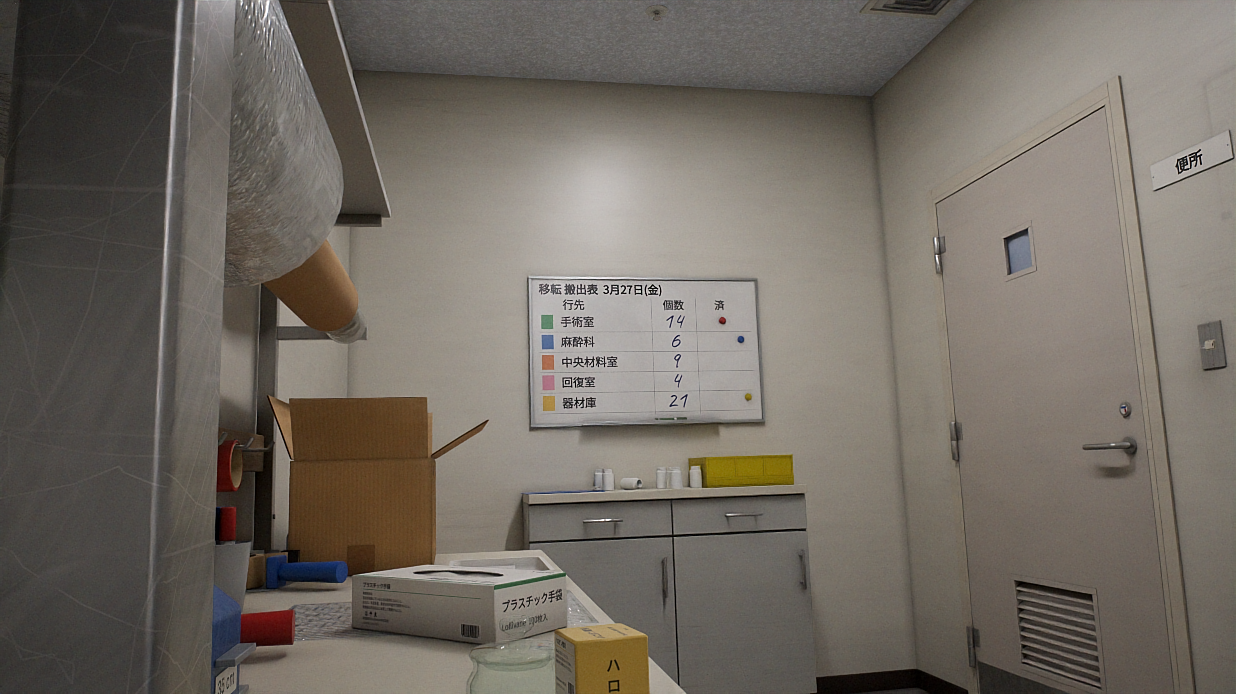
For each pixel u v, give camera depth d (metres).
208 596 0.152
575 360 3.568
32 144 0.137
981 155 3.167
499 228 3.607
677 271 3.720
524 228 3.626
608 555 3.161
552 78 3.743
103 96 0.140
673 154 3.800
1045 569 2.813
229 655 0.636
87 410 0.132
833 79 3.837
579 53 3.526
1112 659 2.514
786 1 3.176
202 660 0.148
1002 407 3.041
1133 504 2.435
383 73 3.618
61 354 0.133
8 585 0.127
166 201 0.139
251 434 1.762
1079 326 2.652
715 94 3.881
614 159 3.746
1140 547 2.409
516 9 3.173
